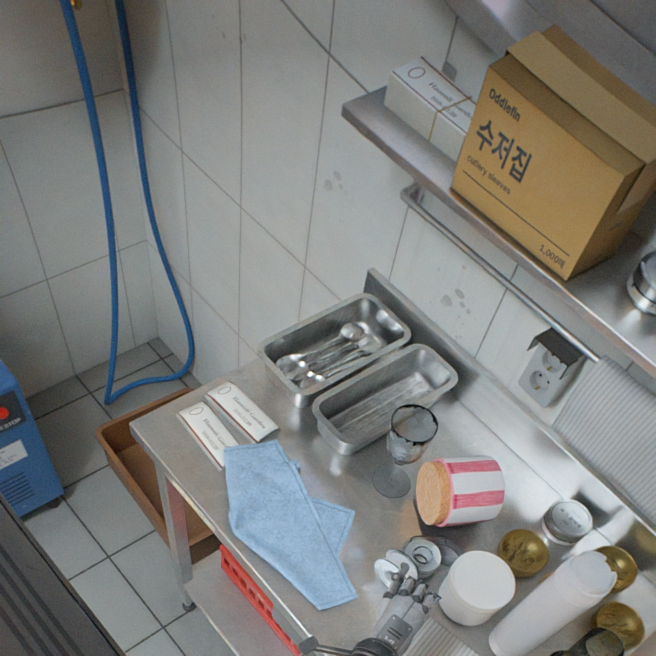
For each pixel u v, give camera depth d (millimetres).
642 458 952
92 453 2117
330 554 1081
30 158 1615
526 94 719
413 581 851
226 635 1692
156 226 1825
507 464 1218
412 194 1093
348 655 820
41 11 1477
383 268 1262
